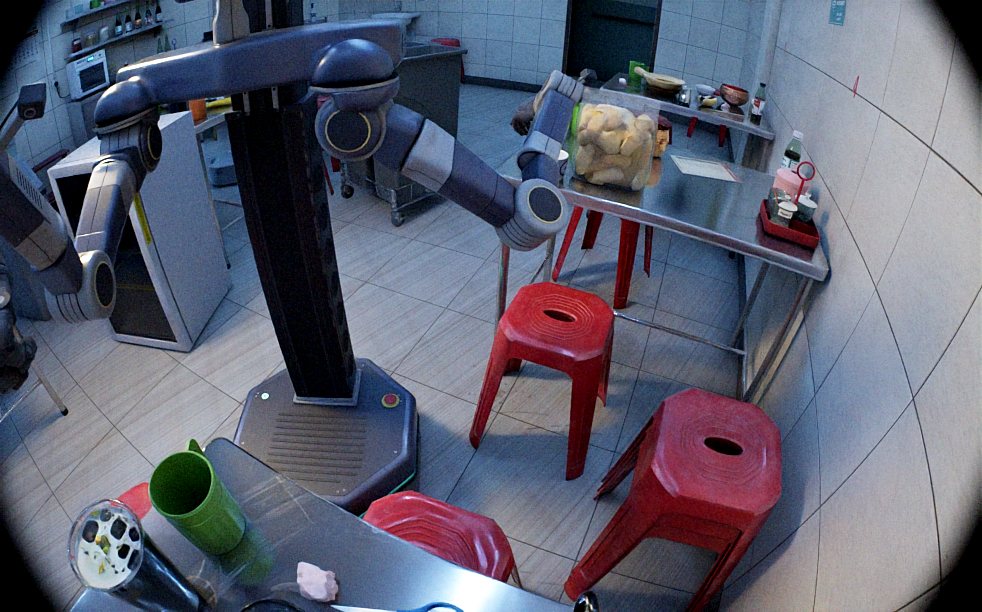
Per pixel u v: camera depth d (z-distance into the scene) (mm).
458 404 1577
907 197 610
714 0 3547
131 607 333
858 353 725
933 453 387
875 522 466
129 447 1273
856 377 706
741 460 777
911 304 553
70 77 2317
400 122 622
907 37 571
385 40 623
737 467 766
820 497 687
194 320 1691
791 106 1659
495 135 3673
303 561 433
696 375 1710
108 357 1587
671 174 1305
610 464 1404
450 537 765
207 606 365
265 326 1821
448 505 818
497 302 1502
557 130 777
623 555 866
